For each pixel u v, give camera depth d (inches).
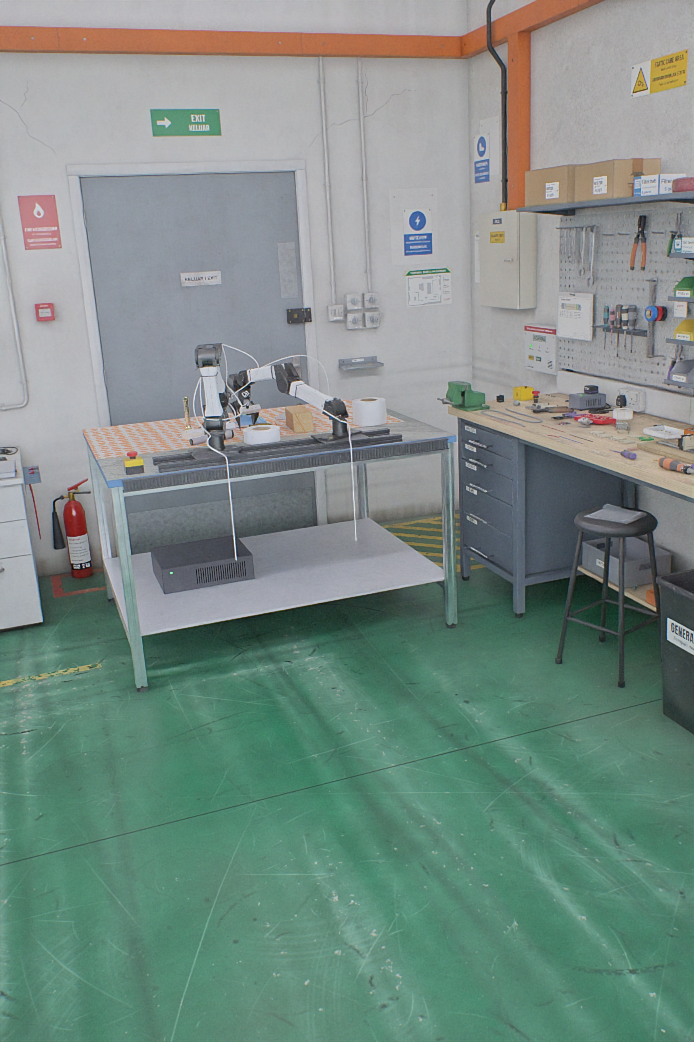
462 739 127.77
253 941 92.76
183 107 188.11
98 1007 85.65
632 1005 82.77
